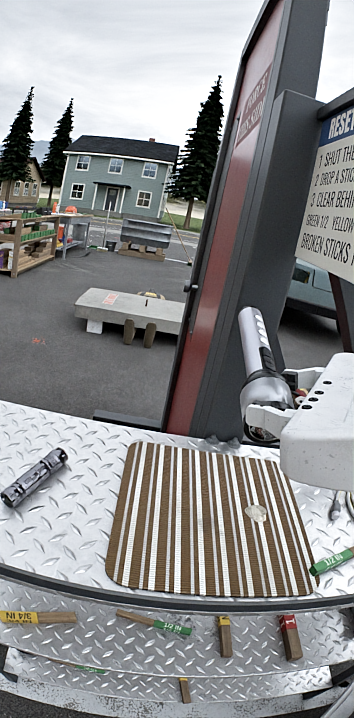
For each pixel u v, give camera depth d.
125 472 0.510
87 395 2.283
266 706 0.703
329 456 0.212
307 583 0.369
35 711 0.558
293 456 0.224
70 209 7.359
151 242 7.970
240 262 0.568
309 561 0.404
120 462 0.534
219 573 0.374
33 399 2.095
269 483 0.547
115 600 0.312
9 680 0.626
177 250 11.076
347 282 0.538
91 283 5.016
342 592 0.359
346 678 0.609
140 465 0.532
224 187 1.184
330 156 0.386
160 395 2.485
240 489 0.524
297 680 0.667
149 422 2.023
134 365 2.832
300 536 0.446
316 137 0.430
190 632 0.546
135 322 3.206
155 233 7.887
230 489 0.520
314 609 0.337
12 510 0.393
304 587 0.363
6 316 3.248
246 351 0.397
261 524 0.461
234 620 0.595
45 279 4.812
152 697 0.596
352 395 0.267
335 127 0.368
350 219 0.332
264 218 0.487
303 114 0.414
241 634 0.563
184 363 1.531
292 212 0.482
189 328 1.573
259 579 0.371
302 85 0.446
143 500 0.466
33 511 0.403
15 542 0.350
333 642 0.540
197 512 0.464
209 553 0.401
